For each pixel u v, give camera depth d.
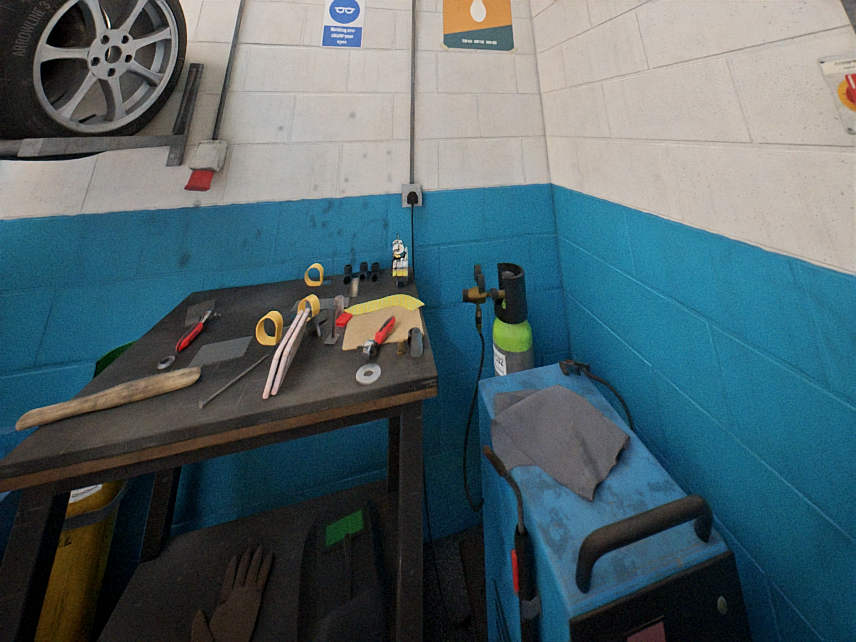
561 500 0.597
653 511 0.514
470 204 1.366
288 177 1.239
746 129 0.704
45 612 0.724
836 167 0.564
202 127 1.224
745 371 0.686
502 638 0.662
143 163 1.147
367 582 0.709
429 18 1.597
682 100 0.855
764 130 0.671
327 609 0.670
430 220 1.310
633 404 0.966
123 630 0.698
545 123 1.553
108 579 0.852
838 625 0.537
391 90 1.439
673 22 0.892
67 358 0.959
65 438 0.550
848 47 0.556
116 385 0.664
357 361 0.719
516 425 0.729
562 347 1.278
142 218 1.099
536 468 0.653
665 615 0.482
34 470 0.514
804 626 0.578
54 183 1.074
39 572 0.512
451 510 1.052
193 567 0.798
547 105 1.537
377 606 0.688
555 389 0.803
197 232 1.122
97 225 1.067
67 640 0.732
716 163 0.763
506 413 0.750
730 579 0.514
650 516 0.508
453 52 1.573
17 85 0.682
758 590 0.646
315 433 0.625
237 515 0.941
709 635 0.486
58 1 0.745
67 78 1.146
